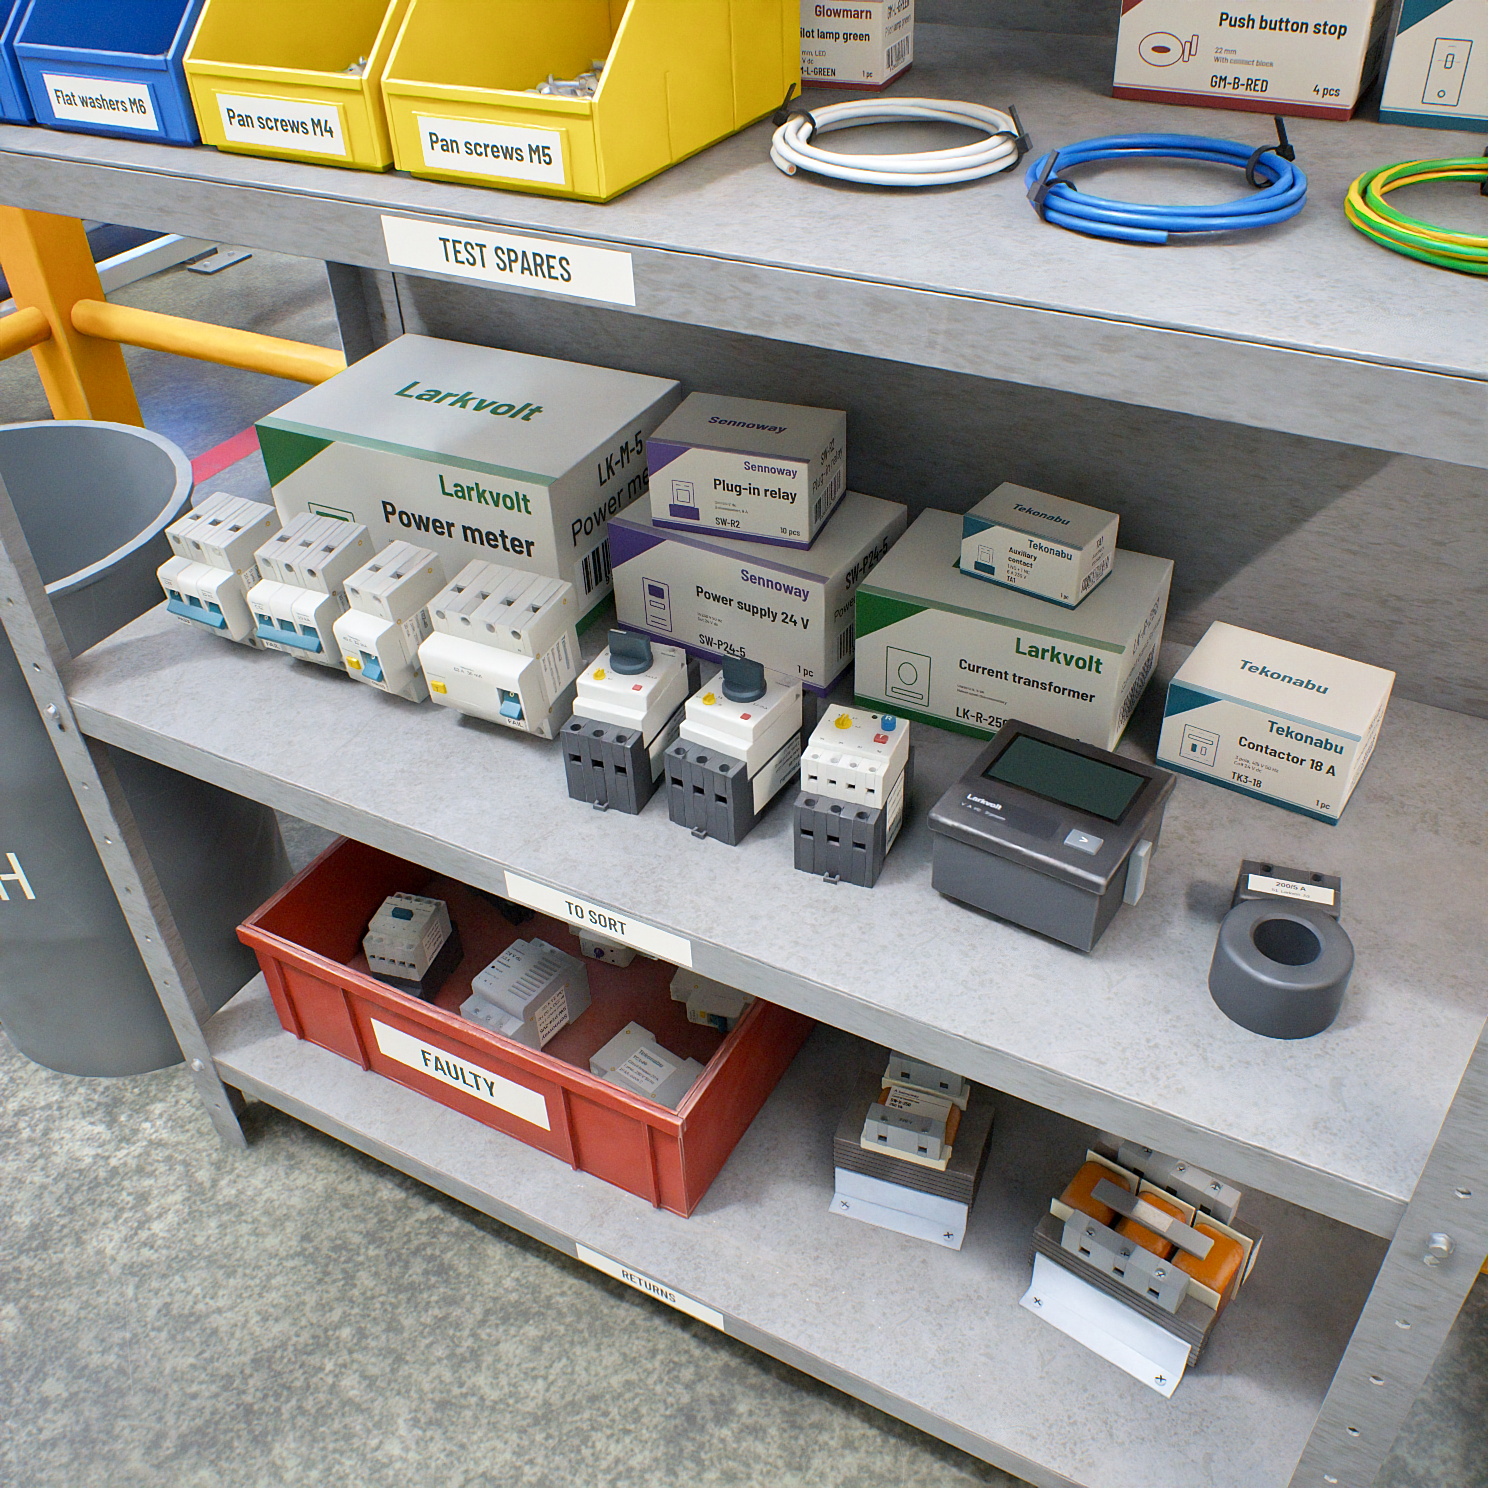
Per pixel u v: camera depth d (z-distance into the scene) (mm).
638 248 528
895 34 679
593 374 1020
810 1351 941
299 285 2905
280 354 1250
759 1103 1091
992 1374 924
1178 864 774
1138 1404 904
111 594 1054
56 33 677
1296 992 657
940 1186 989
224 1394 1055
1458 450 426
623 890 774
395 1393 1052
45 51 653
